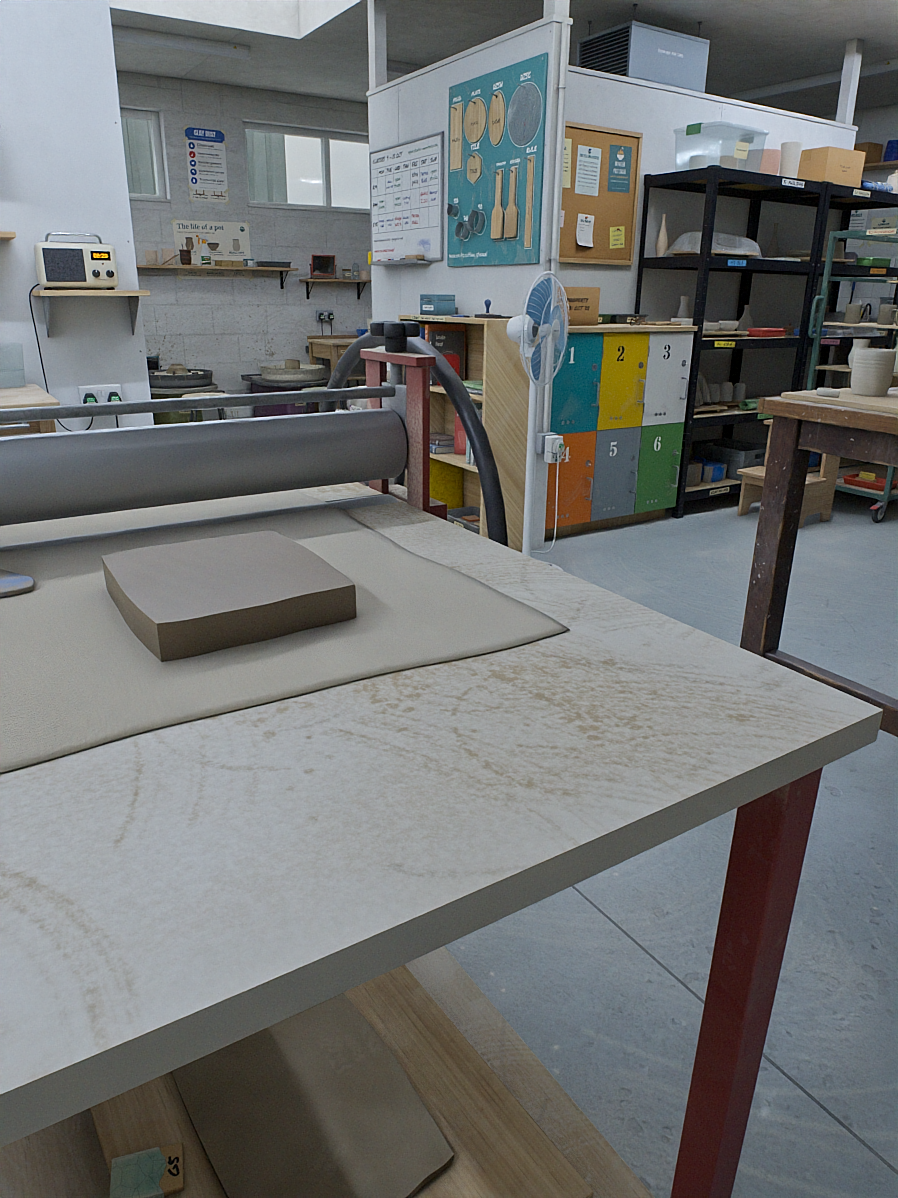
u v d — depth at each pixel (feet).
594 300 12.278
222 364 21.621
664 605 10.218
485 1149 2.774
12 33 8.449
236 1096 2.916
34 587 2.427
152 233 19.745
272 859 1.284
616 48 14.226
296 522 3.138
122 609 2.193
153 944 1.111
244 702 1.762
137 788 1.461
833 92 19.416
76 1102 0.952
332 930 1.142
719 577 11.261
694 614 9.941
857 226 21.752
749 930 2.032
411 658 1.985
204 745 1.604
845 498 15.823
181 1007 1.013
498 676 1.910
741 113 14.188
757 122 14.452
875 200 14.541
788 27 14.810
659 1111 3.850
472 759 1.569
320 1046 3.122
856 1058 4.124
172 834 1.339
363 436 3.242
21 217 9.008
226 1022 1.039
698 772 1.533
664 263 13.418
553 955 4.779
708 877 5.436
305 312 22.403
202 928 1.141
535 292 9.562
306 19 15.606
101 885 1.220
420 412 3.234
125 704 1.746
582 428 12.382
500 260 11.573
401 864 1.277
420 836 1.344
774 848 1.918
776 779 1.610
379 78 13.662
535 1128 2.848
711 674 1.932
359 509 3.355
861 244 21.752
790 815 1.893
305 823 1.373
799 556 12.222
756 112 14.368
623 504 13.354
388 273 14.389
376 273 14.751
